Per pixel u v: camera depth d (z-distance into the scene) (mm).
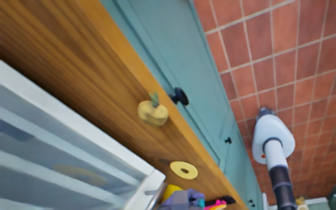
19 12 106
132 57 145
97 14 117
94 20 114
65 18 110
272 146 813
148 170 243
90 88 152
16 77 125
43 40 119
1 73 118
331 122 1038
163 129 203
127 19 184
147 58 212
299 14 567
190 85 326
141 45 205
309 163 1461
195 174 299
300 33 615
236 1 526
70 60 132
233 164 616
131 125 194
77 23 113
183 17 367
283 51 663
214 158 408
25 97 128
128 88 155
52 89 150
